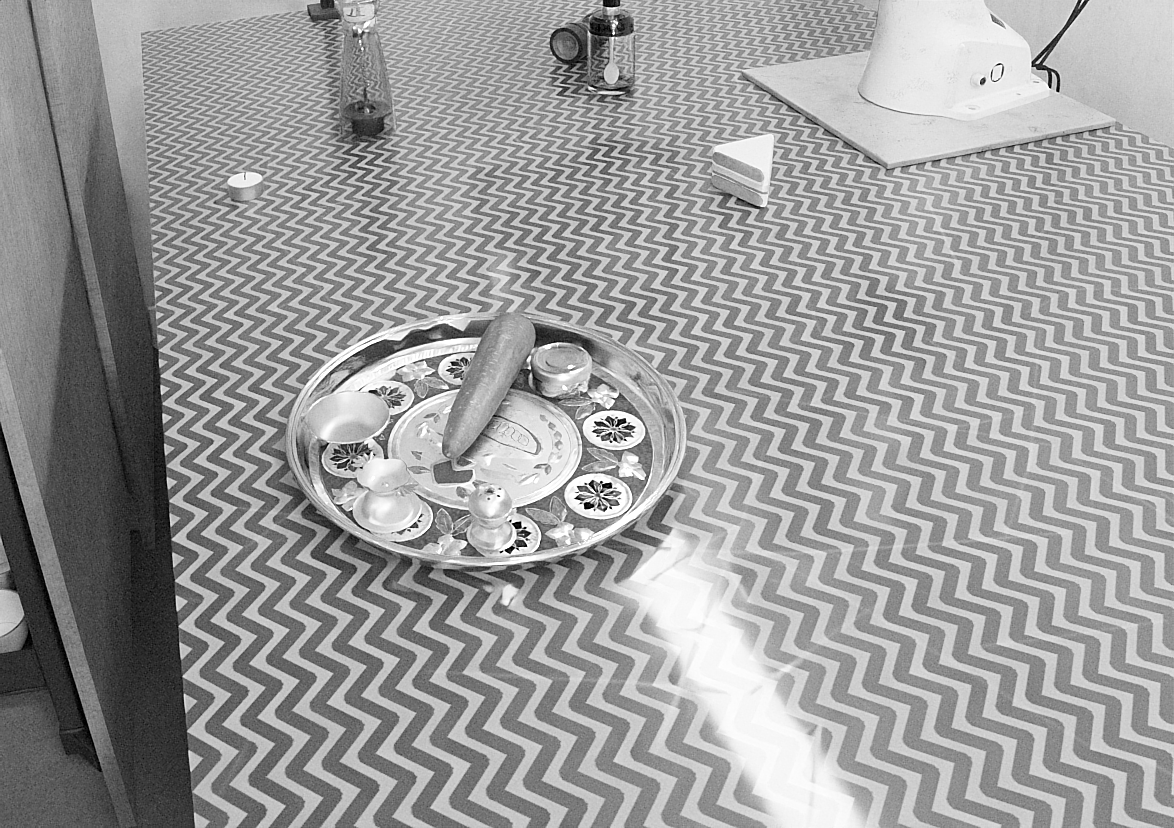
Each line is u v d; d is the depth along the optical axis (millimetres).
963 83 1219
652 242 1033
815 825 490
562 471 748
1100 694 533
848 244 998
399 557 675
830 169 1143
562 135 1281
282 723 575
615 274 985
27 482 1015
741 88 1372
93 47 1992
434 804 523
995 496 682
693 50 1515
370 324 941
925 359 826
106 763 1165
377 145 1295
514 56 1547
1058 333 837
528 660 603
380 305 969
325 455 783
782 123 1263
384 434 801
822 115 1254
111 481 1560
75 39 1730
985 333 848
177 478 772
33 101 1375
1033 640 573
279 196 1188
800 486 712
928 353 832
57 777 1386
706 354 861
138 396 1908
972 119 1206
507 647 613
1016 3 1642
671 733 549
